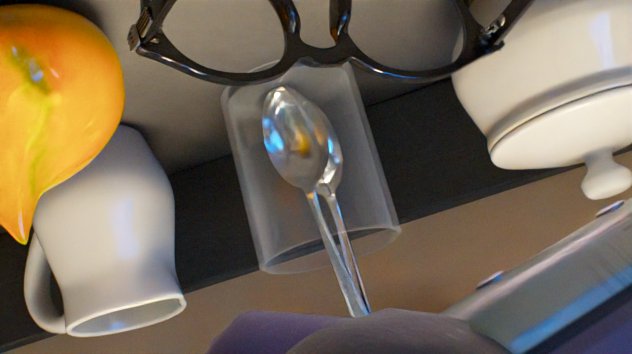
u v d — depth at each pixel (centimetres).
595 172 40.0
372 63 35.1
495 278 6.3
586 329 5.6
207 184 53.7
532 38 38.1
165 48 30.6
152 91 43.9
